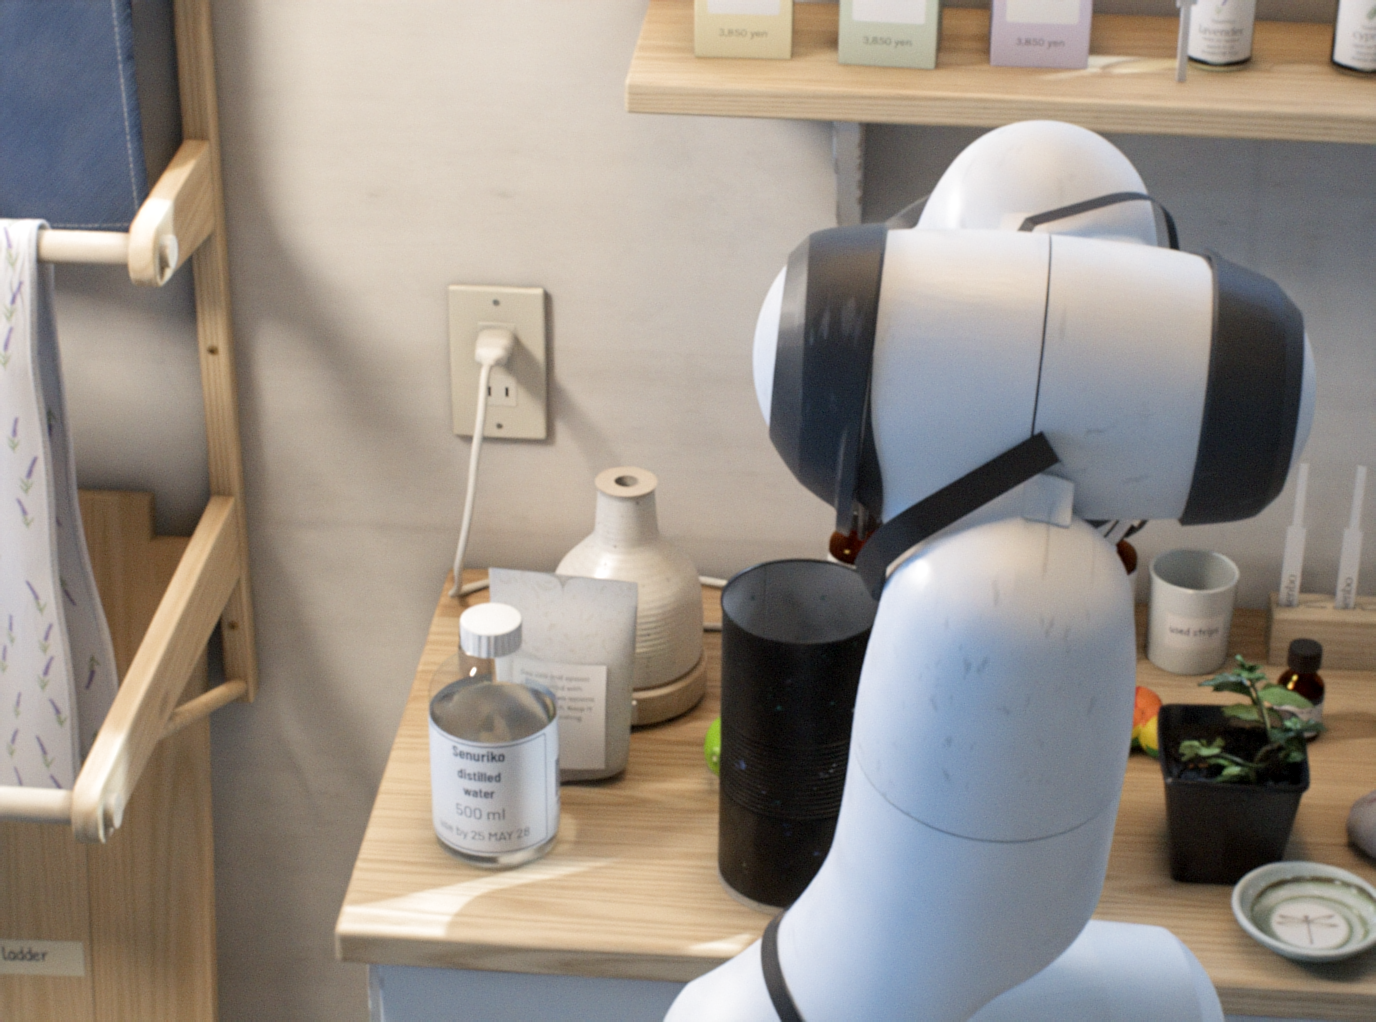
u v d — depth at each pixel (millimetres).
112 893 2310
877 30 1878
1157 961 1295
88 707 2145
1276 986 1799
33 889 2315
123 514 2211
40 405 1996
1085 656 1105
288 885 2396
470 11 2026
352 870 2383
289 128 2080
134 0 2043
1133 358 1117
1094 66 1894
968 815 1138
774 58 1899
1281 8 1975
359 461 2203
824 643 1757
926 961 1193
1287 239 2054
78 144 1988
